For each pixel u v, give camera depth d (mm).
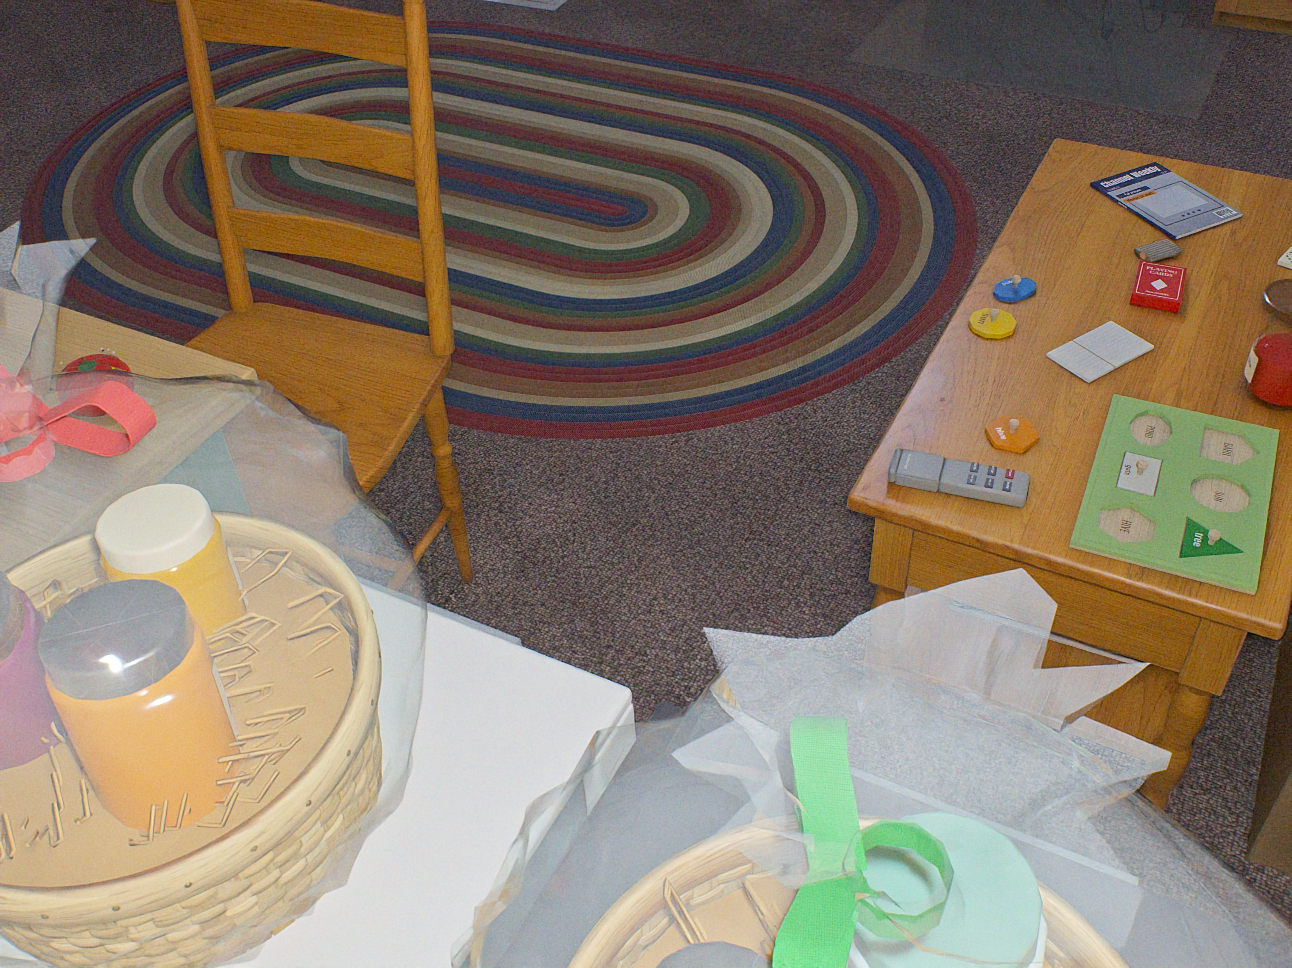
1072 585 1506
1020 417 1635
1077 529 1467
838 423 2341
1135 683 1717
